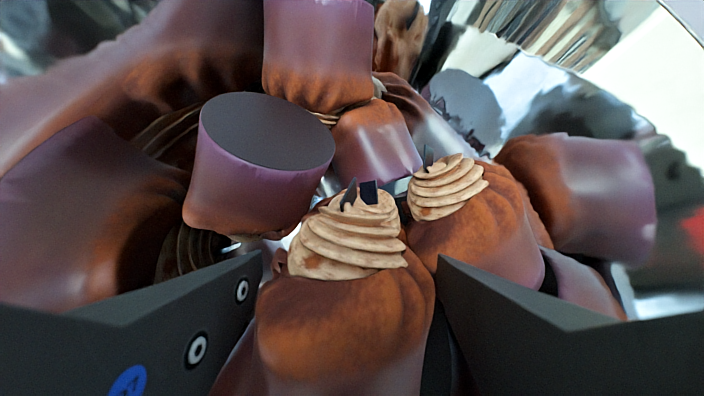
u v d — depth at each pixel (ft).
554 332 0.177
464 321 0.278
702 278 0.401
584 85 0.619
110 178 0.499
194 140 0.674
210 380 0.244
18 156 0.385
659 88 0.520
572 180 0.627
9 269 0.331
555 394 0.176
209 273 0.252
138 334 0.170
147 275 0.486
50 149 0.423
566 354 0.169
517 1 0.660
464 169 0.485
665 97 0.513
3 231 0.343
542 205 0.666
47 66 0.429
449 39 0.770
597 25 0.584
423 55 0.814
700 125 0.470
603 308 0.470
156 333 0.183
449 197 0.479
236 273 0.275
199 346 0.224
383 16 0.773
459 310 0.287
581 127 0.626
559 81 0.655
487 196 0.476
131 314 0.173
